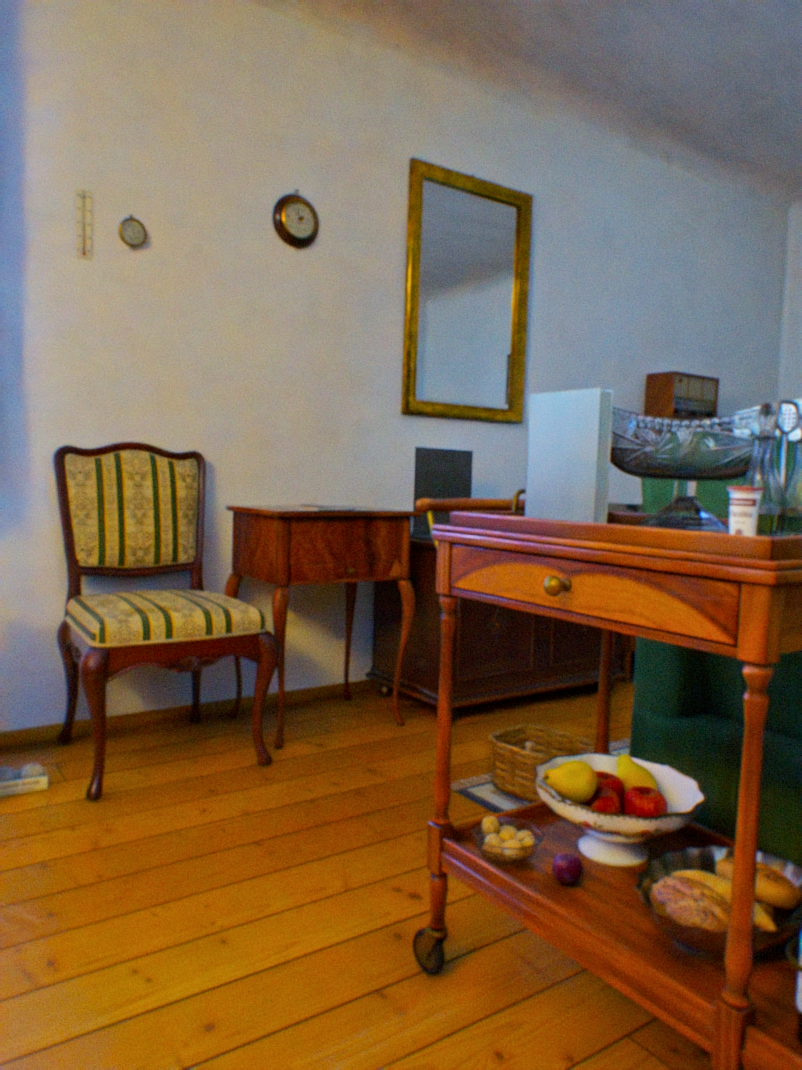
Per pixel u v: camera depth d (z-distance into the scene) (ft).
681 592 2.975
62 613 7.935
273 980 4.276
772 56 9.869
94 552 7.721
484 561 3.888
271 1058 3.704
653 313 12.722
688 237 13.070
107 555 7.784
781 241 14.616
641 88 10.765
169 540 8.125
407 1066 3.681
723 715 5.218
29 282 7.533
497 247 10.737
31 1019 3.917
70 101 7.613
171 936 4.651
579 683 9.871
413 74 9.793
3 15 7.240
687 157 12.752
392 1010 4.064
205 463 8.479
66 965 4.350
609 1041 3.888
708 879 3.513
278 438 9.135
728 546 2.852
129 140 7.948
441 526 4.123
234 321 8.722
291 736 8.261
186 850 5.710
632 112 11.460
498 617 9.054
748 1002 2.828
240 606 7.329
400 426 10.095
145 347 8.198
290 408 9.192
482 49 9.900
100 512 7.753
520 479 11.341
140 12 7.915
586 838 4.348
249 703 9.127
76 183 7.699
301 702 9.503
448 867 4.183
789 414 4.552
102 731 6.560
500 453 11.088
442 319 10.310
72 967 4.334
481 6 9.007
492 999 4.174
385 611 9.665
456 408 10.468
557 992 4.249
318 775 7.212
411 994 4.194
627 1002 4.185
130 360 8.122
